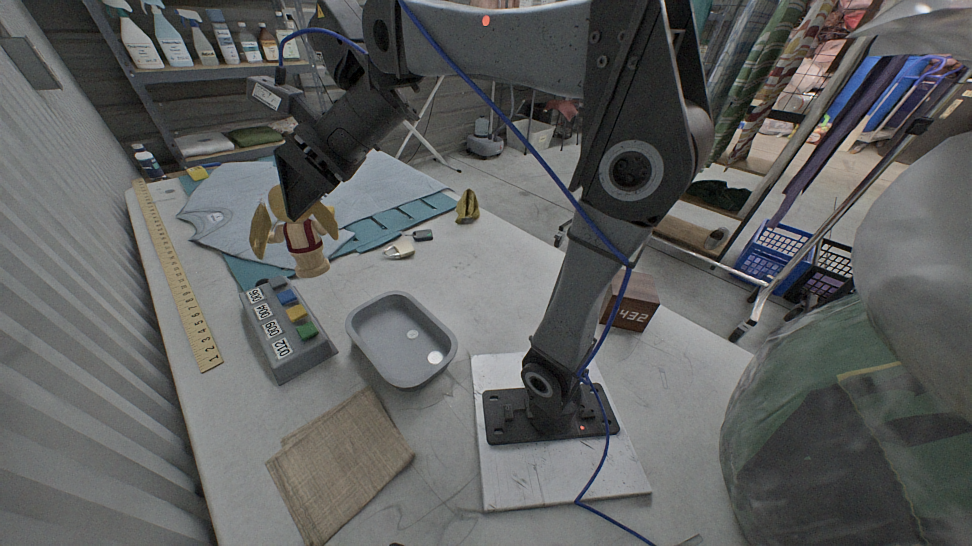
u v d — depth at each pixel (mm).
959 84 949
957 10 140
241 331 548
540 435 417
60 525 232
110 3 1280
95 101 1530
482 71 231
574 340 305
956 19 148
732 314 1672
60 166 615
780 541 297
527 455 406
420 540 345
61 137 730
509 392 462
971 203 177
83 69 1462
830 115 4379
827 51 4480
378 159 1148
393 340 545
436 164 3076
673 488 396
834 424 253
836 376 256
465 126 3309
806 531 265
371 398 462
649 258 2031
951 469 202
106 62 1497
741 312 1688
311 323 502
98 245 569
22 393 246
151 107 1427
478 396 465
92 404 328
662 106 161
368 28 283
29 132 570
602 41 165
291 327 511
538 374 350
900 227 208
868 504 232
